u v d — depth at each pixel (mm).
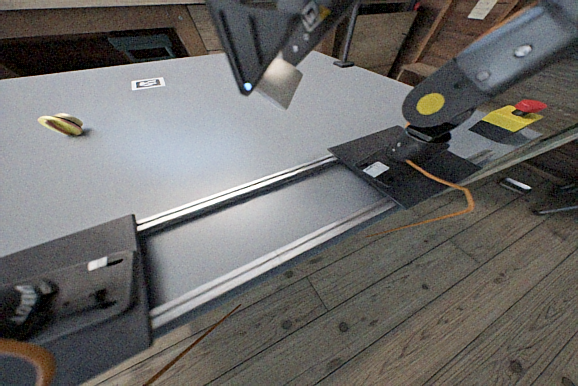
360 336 633
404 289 728
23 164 295
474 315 674
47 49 937
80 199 250
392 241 860
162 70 585
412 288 731
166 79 535
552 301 704
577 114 1665
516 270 778
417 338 630
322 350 608
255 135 352
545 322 661
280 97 183
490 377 570
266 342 621
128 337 138
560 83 2147
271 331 640
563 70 2447
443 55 1282
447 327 650
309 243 193
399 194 229
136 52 1089
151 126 370
